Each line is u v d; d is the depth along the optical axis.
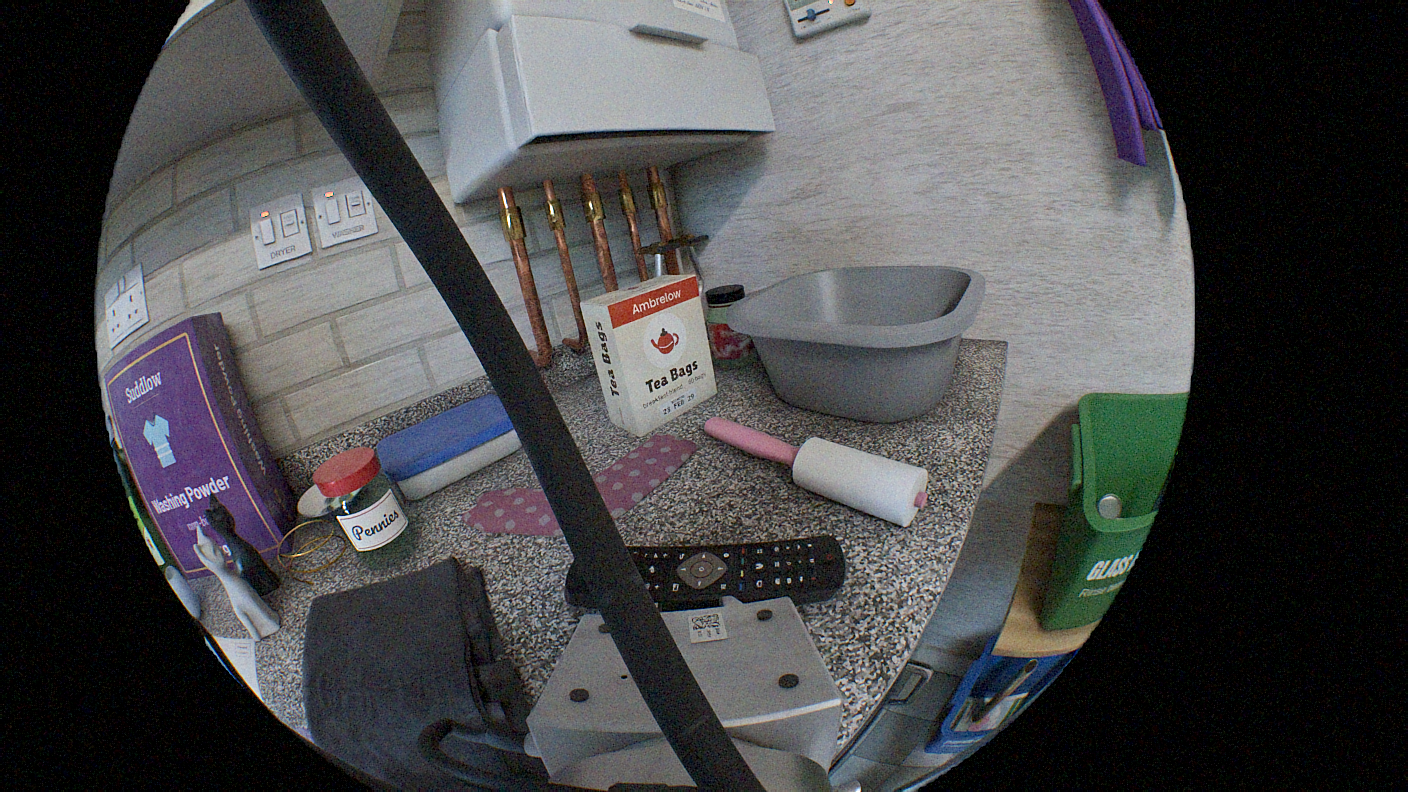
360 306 0.487
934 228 0.486
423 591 0.251
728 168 0.729
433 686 0.160
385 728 0.114
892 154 0.499
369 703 0.131
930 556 0.201
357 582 0.265
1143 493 0.181
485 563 0.296
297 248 0.417
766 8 0.550
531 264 0.652
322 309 0.450
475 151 0.438
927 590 0.176
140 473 0.147
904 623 0.162
